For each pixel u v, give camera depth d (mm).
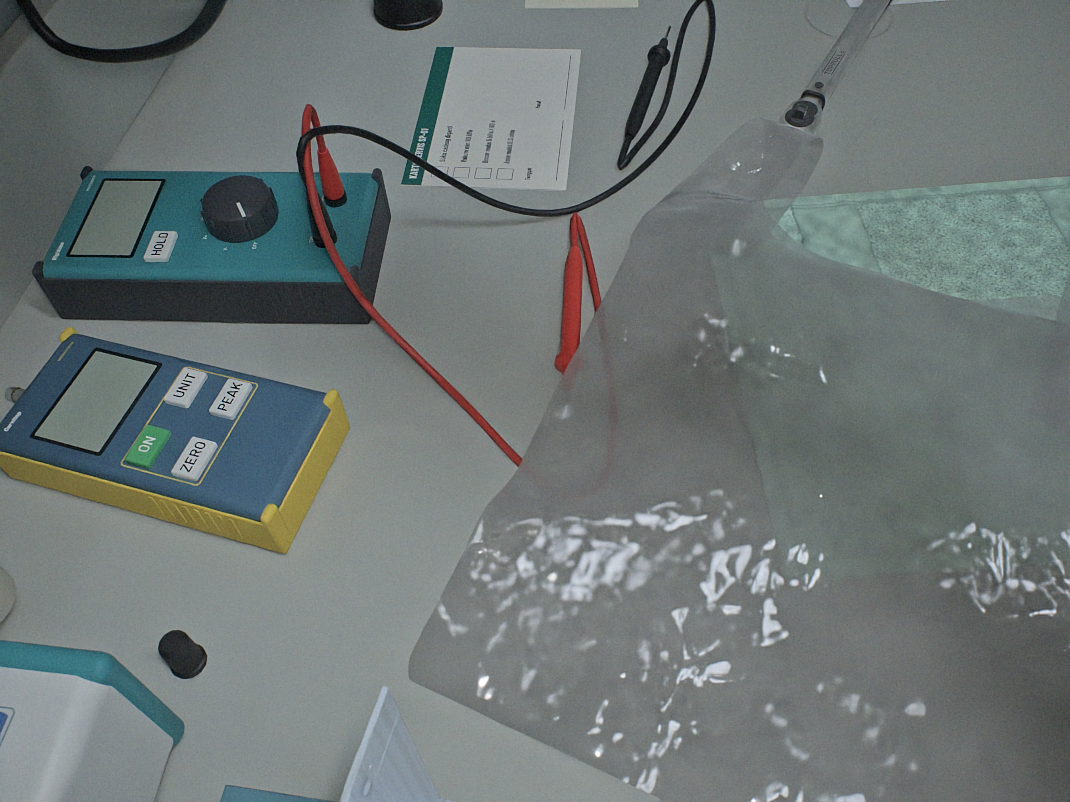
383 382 511
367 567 447
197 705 412
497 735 399
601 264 556
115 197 547
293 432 453
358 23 712
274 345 530
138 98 655
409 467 479
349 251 514
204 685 417
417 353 503
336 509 466
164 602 441
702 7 706
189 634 431
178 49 452
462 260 563
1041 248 543
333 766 394
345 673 417
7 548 461
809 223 562
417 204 593
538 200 590
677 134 622
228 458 446
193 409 463
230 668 421
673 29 691
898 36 675
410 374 514
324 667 419
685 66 665
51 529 466
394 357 521
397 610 434
